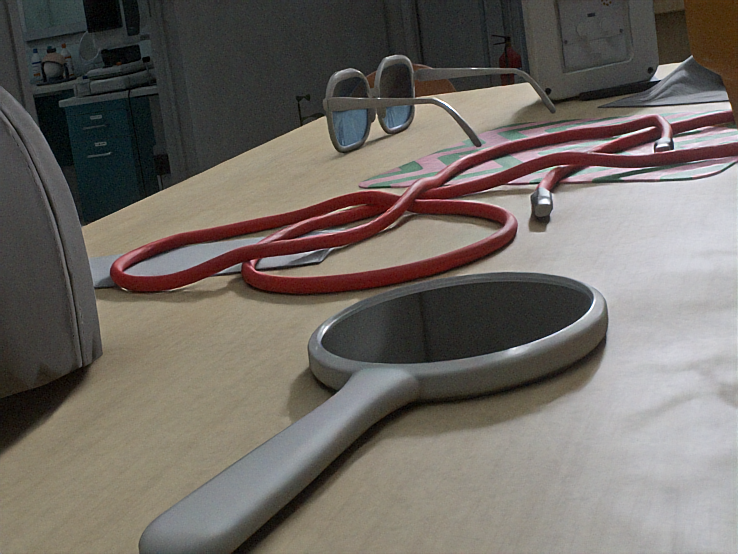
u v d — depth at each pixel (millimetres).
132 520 345
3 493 383
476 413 378
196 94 4315
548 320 421
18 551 338
